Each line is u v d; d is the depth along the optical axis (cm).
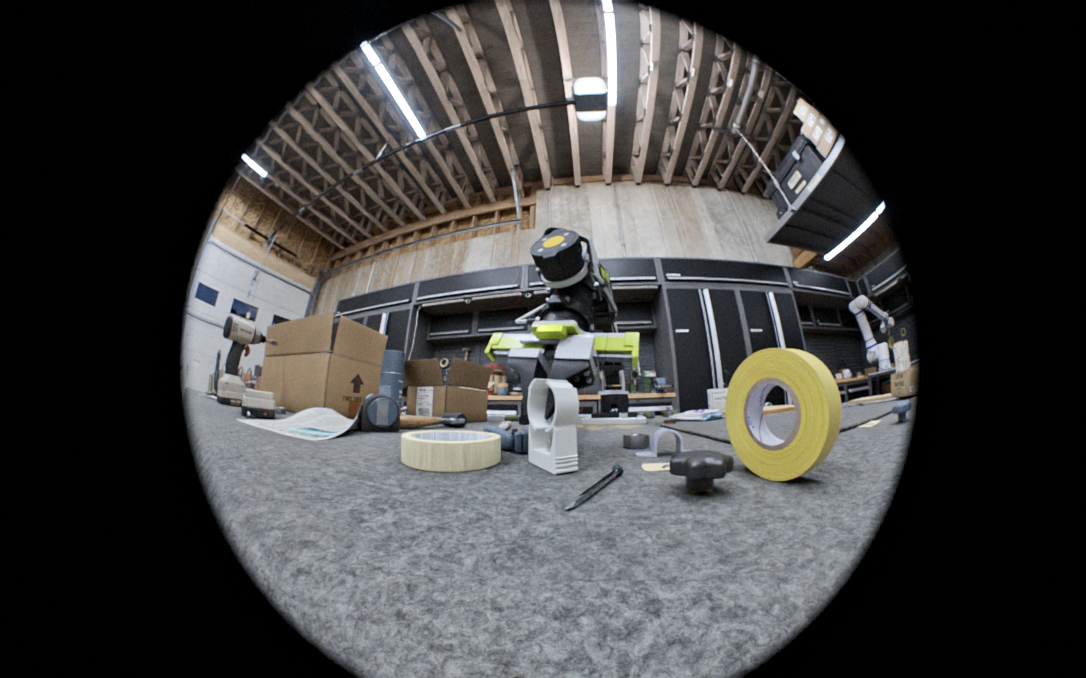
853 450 9.7
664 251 273.9
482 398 81.3
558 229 28.1
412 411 66.0
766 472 11.2
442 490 13.0
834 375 196.7
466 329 263.1
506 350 29.4
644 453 23.4
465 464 17.7
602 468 19.2
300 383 47.1
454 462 17.3
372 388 63.7
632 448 27.4
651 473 16.7
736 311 188.9
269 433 17.8
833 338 204.7
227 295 169.1
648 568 5.8
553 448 18.1
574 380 25.0
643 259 212.7
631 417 67.0
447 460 17.1
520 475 17.4
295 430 23.4
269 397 27.5
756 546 5.3
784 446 10.2
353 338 55.8
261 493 5.8
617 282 212.5
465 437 25.6
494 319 259.8
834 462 9.5
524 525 9.3
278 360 49.5
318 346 48.5
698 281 200.2
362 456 18.2
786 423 29.2
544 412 23.7
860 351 189.1
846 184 74.4
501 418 104.0
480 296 233.0
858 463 7.4
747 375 13.8
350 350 54.9
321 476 11.1
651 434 40.3
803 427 9.0
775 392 168.9
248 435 13.8
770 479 10.8
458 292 233.5
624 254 278.4
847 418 20.1
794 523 5.6
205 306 121.9
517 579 5.6
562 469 17.8
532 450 21.4
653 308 234.7
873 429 11.6
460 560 6.4
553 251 24.5
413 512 9.4
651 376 228.2
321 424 32.3
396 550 6.1
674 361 190.5
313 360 48.0
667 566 5.7
